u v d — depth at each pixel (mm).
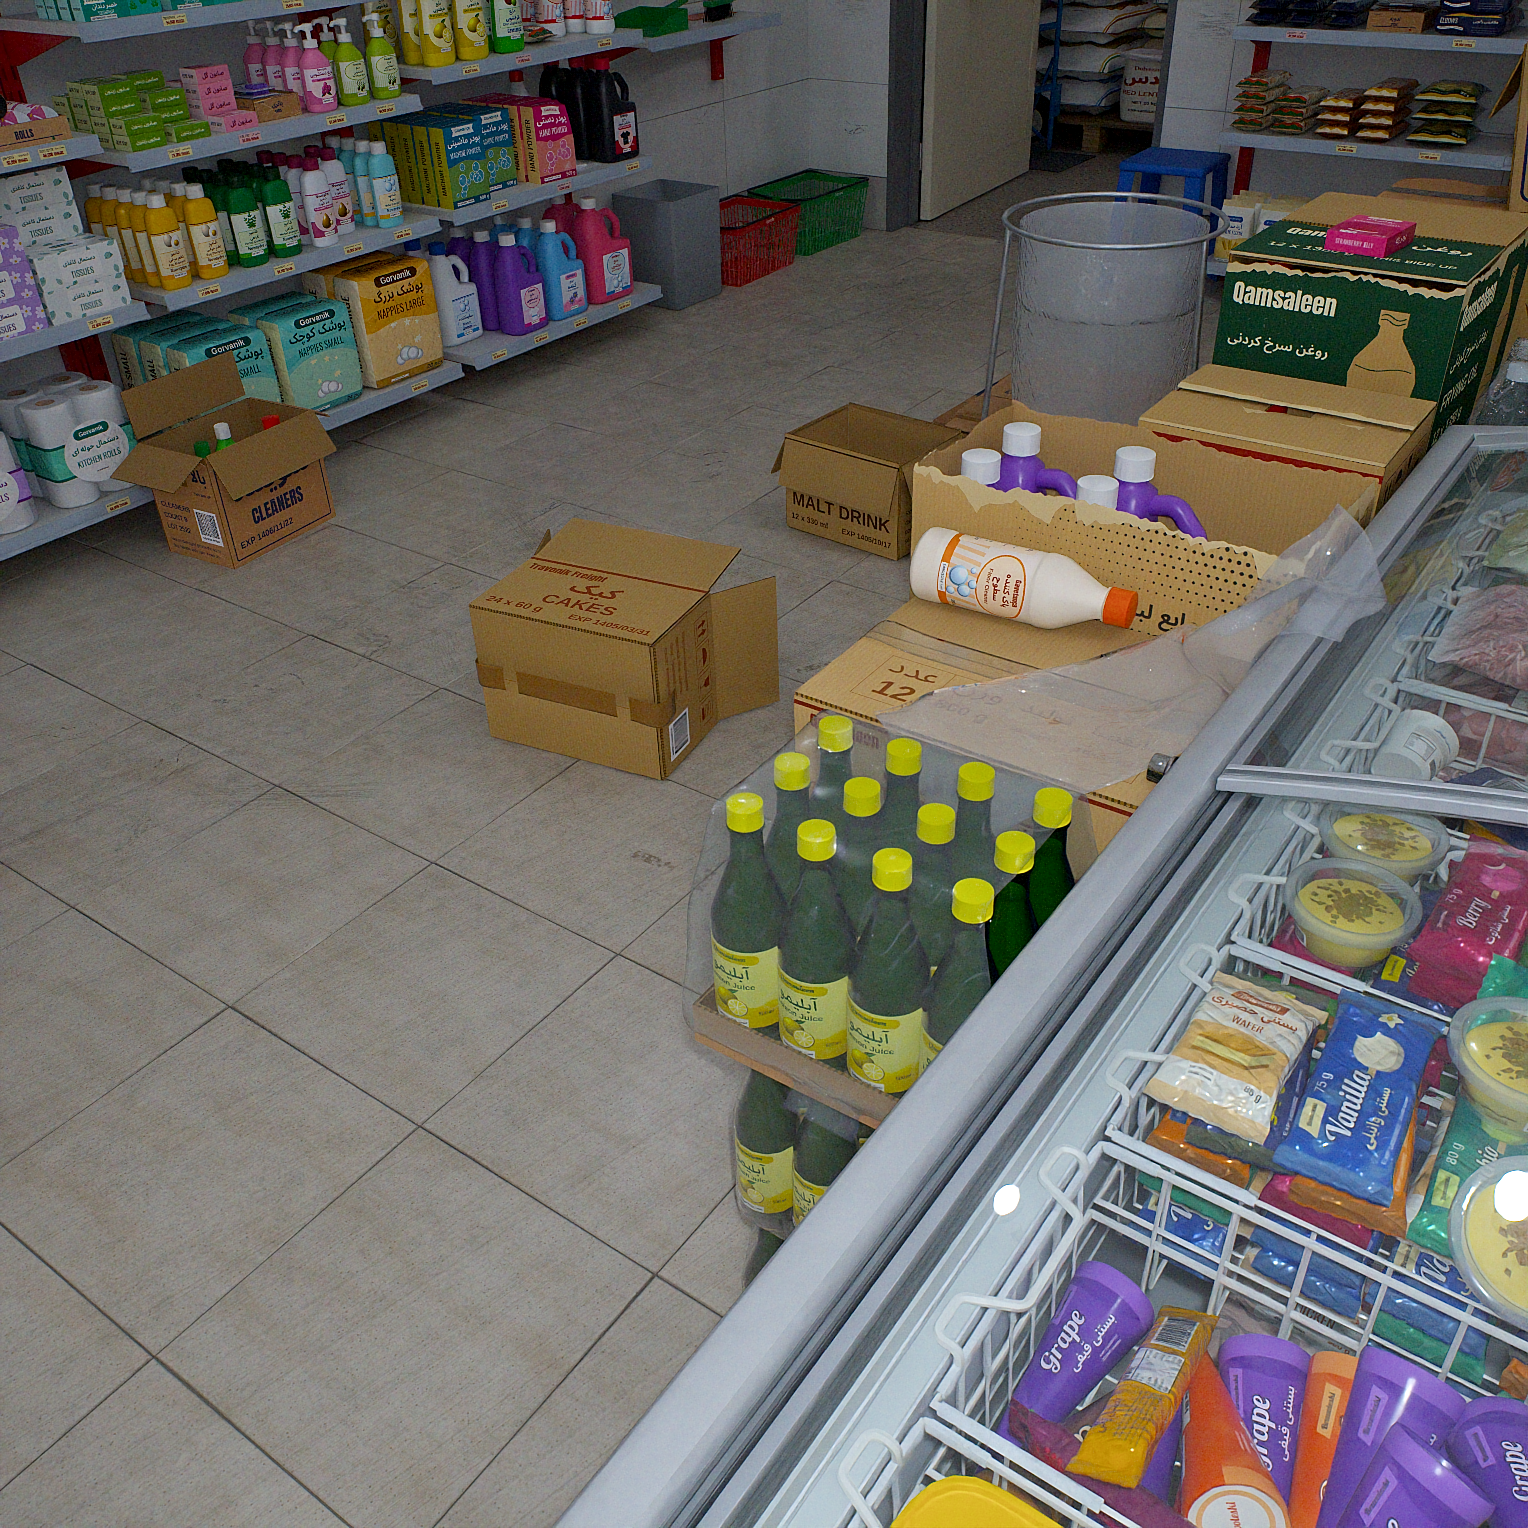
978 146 5947
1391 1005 978
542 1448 1470
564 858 2303
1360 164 4529
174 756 2590
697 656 2480
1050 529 1591
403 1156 1797
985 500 1627
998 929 1104
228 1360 1565
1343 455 1625
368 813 2423
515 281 4072
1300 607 1473
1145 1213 1012
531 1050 1946
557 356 4451
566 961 2095
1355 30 4104
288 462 3234
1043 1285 816
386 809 2431
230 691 2779
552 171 4053
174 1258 1679
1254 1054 925
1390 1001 1065
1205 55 4643
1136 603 1537
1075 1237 846
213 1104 1880
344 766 2546
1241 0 4505
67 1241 1703
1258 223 4515
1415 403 1753
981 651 1547
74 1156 1813
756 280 5108
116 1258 1681
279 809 2441
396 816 2413
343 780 2509
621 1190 1743
